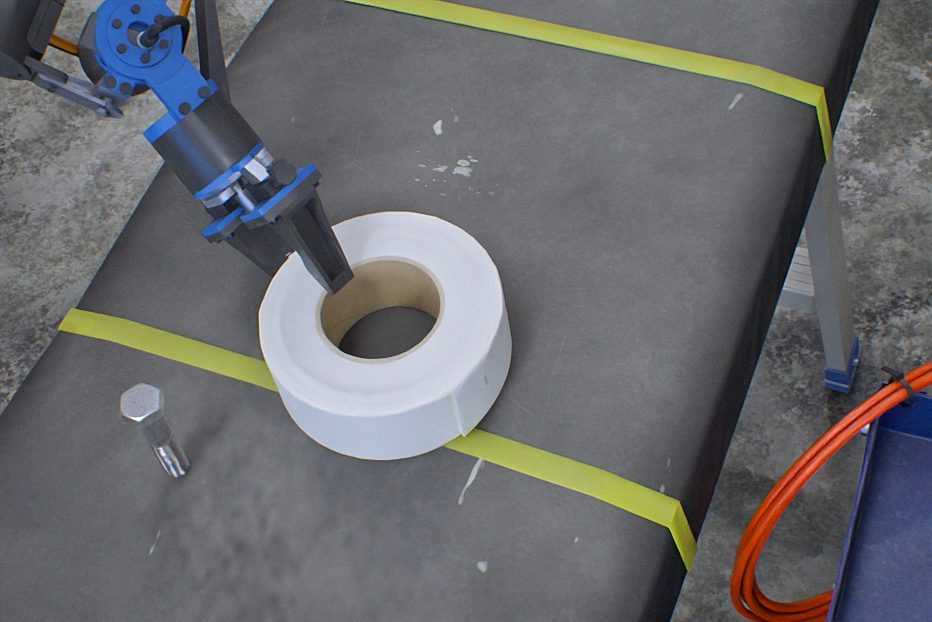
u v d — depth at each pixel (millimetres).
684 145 1029
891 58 2080
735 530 1690
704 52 1082
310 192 878
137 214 1071
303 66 1125
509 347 932
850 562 979
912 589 962
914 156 1973
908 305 1837
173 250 1037
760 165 1017
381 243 943
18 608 888
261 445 929
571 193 1018
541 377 932
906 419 1015
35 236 2097
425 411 873
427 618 849
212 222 995
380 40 1133
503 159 1042
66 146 2194
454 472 902
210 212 993
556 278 977
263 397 952
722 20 1096
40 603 888
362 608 858
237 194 883
